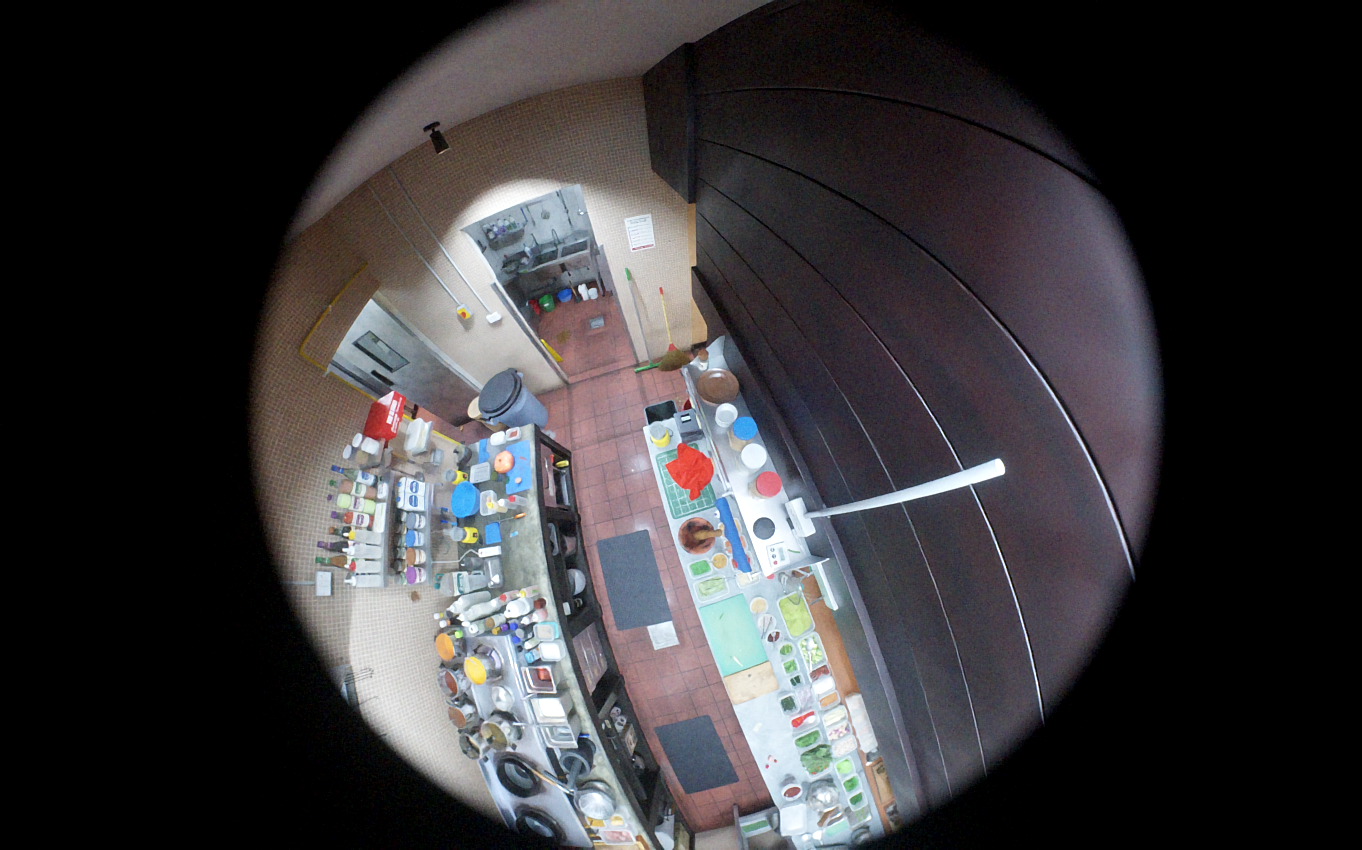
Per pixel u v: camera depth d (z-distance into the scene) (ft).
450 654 2.638
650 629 5.847
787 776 2.135
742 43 0.774
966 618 0.735
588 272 12.481
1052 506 0.415
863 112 0.578
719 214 2.333
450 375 6.462
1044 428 0.441
